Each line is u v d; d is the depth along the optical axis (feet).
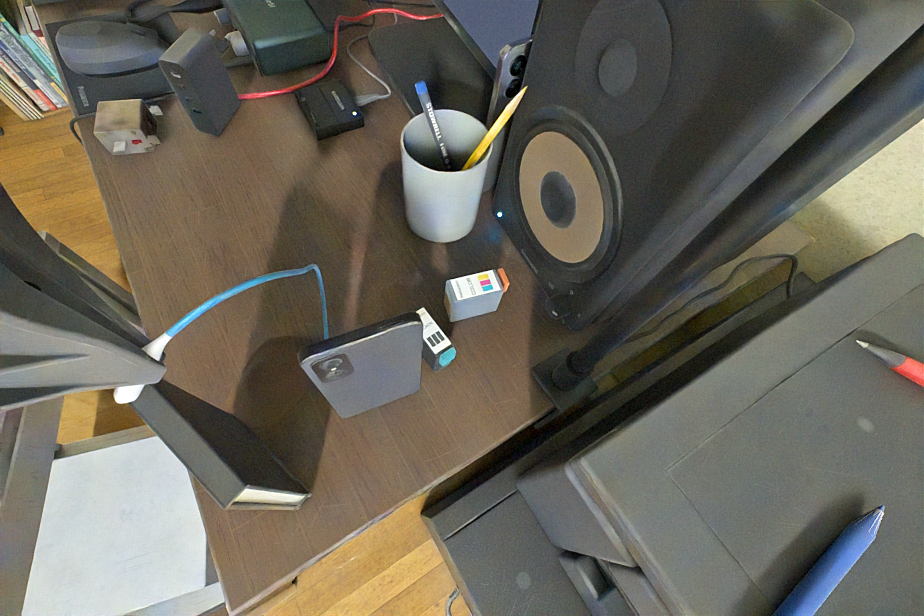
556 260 1.162
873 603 0.667
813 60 0.506
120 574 2.244
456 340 1.240
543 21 0.872
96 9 1.874
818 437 0.781
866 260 1.022
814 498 0.731
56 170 4.520
